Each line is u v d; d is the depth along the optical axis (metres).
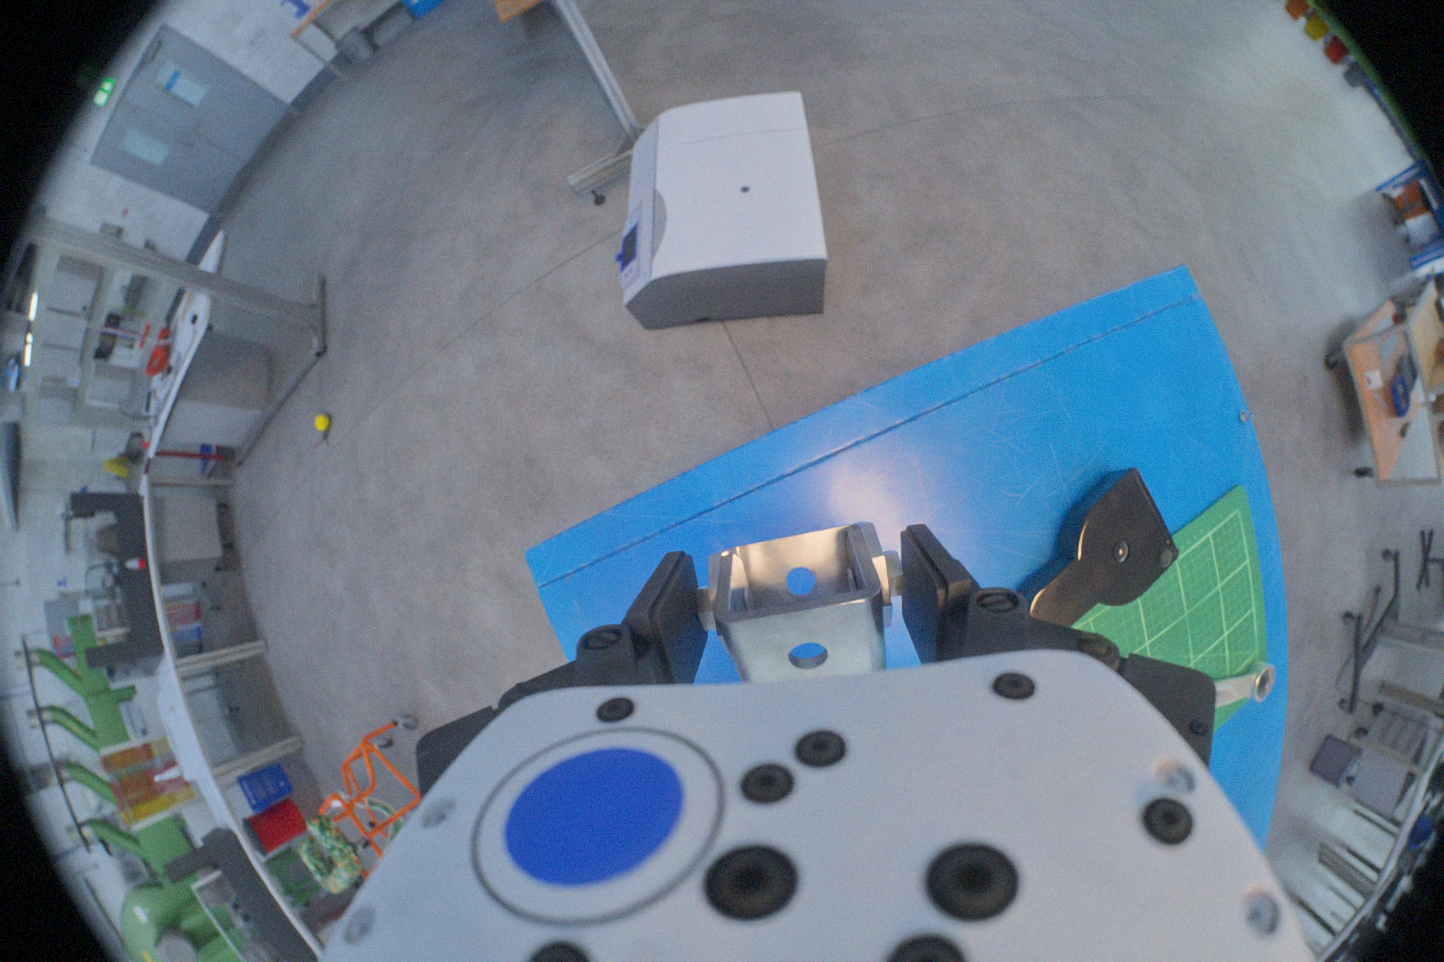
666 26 1.346
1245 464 0.233
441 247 1.495
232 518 1.832
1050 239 1.145
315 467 1.624
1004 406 0.272
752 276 1.016
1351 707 0.700
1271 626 0.224
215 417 1.388
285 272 1.753
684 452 1.333
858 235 1.248
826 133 1.254
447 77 1.559
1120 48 0.982
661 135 0.995
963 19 1.135
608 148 1.377
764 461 0.297
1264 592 0.227
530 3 1.225
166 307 0.736
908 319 1.231
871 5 1.201
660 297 1.103
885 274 1.239
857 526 0.135
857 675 0.059
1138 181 1.056
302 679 1.688
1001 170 1.162
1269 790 0.209
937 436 0.280
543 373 1.405
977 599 0.084
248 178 2.113
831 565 0.148
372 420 1.545
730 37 1.302
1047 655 0.052
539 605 1.411
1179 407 0.247
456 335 1.468
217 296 0.949
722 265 0.961
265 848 1.366
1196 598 0.241
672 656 0.104
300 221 1.755
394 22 1.597
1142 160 1.042
